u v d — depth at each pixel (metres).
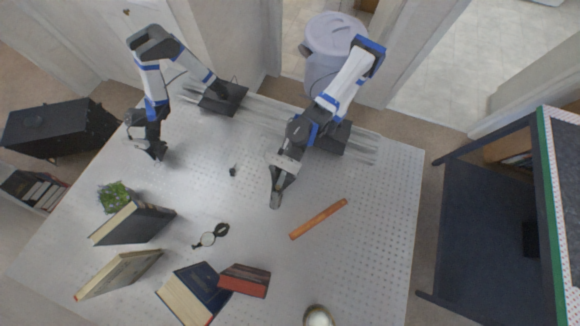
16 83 2.149
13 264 0.717
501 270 1.349
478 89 2.251
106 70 2.021
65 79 1.883
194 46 1.187
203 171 0.866
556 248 0.815
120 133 0.928
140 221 0.629
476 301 1.278
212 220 0.791
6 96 2.083
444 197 1.562
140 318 0.666
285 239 0.781
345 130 0.905
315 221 0.649
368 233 0.784
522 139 1.620
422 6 1.226
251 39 1.664
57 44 1.752
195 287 0.525
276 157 0.455
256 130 0.948
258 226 0.786
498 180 1.594
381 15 1.783
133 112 0.695
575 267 0.778
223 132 0.941
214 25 1.166
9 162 1.809
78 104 1.553
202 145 0.913
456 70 2.353
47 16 1.542
